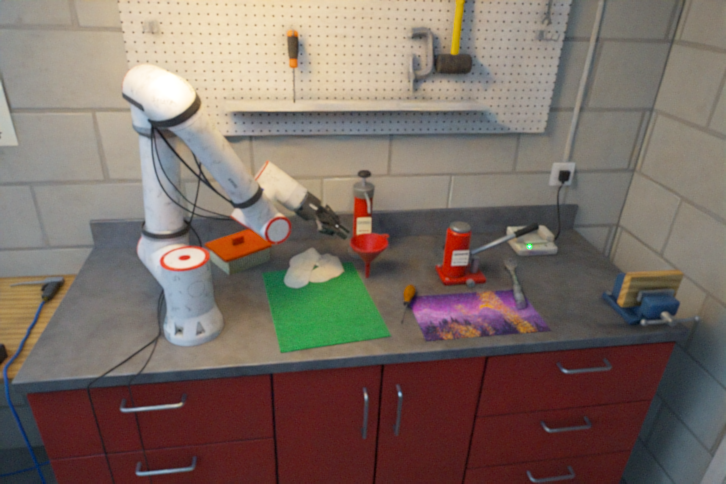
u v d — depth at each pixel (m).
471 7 1.532
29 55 1.433
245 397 1.316
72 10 1.400
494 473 1.621
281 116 1.595
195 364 1.243
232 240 1.626
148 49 1.450
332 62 1.544
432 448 1.520
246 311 1.437
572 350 1.422
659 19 1.664
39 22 1.400
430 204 1.848
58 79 1.472
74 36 1.428
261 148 1.657
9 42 1.411
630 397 1.552
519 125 1.732
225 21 1.447
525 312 1.478
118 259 1.655
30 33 1.409
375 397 1.387
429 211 1.837
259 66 1.517
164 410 1.294
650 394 1.560
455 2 1.519
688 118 1.655
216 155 1.173
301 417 1.379
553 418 1.542
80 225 1.682
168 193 1.277
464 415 1.475
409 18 1.520
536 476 1.662
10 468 1.993
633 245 1.936
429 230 1.873
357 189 1.616
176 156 1.261
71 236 1.695
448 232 1.553
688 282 1.682
